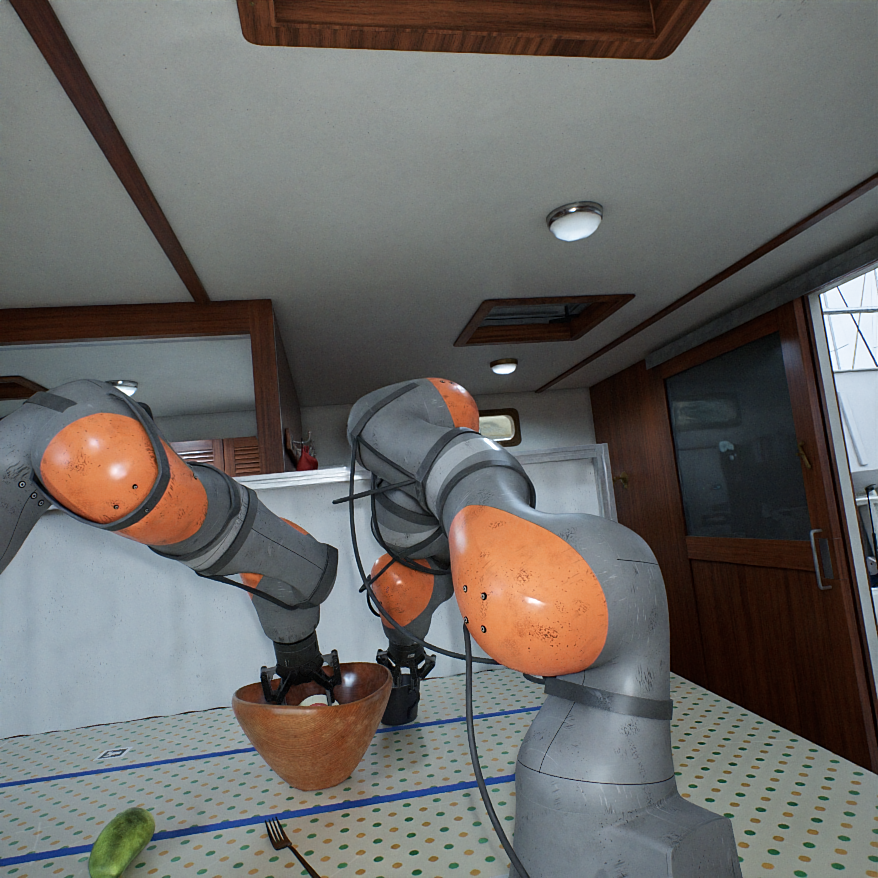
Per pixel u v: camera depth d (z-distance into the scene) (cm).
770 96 119.1
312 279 185.2
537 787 64.2
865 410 354.5
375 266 180.4
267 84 101.9
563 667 63.3
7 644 167.8
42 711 166.7
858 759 215.8
